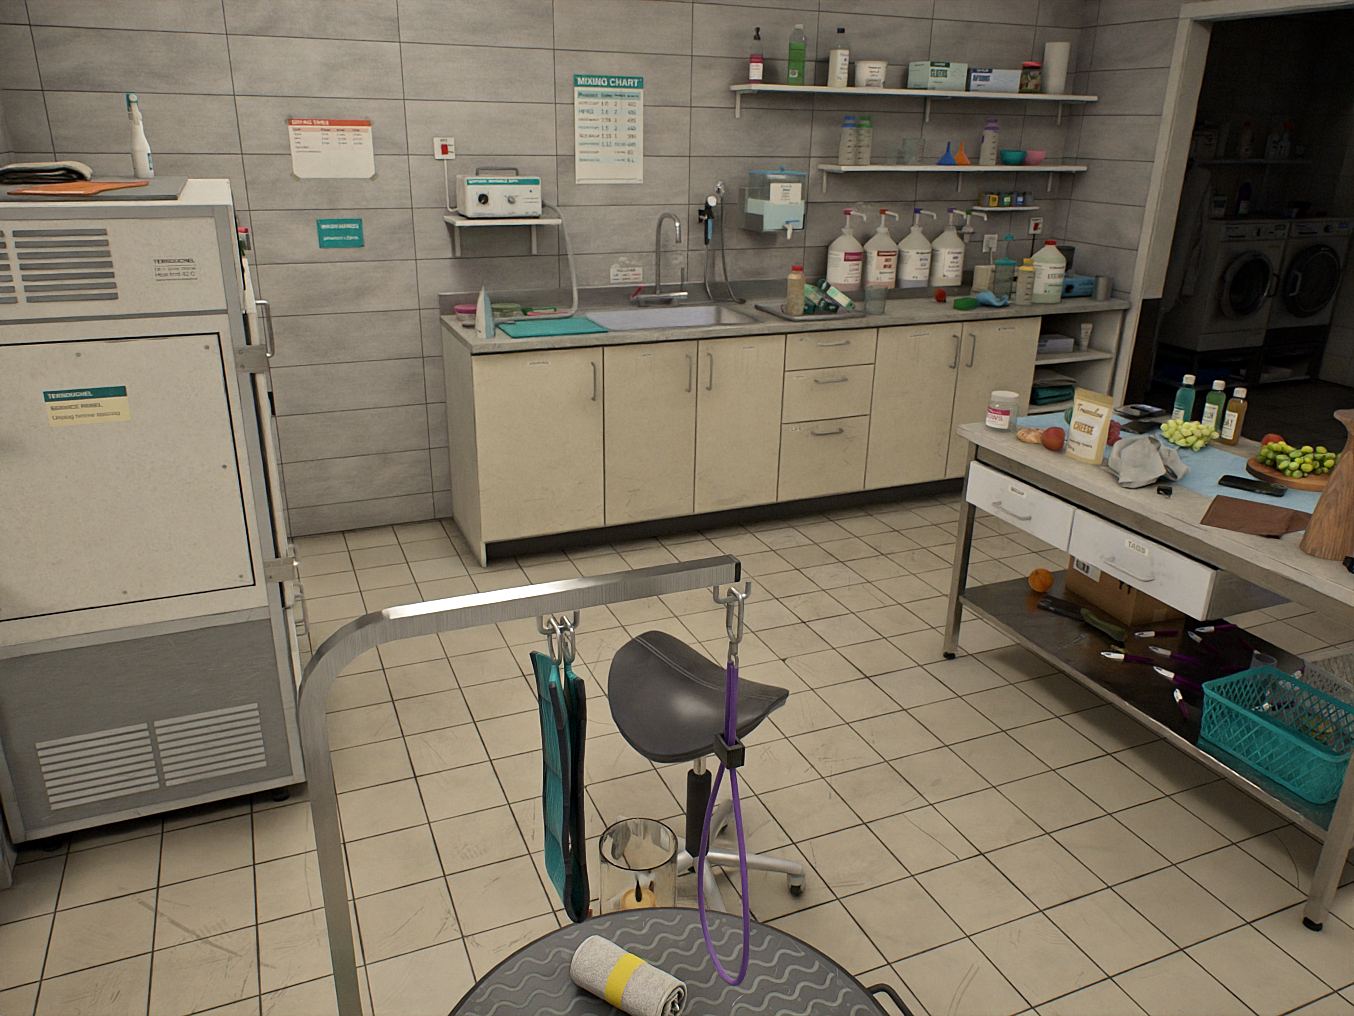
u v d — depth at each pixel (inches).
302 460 162.95
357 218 153.94
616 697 82.00
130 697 91.29
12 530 82.81
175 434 85.24
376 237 156.03
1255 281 262.89
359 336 159.97
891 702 121.83
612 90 162.43
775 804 103.12
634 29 160.77
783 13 169.41
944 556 163.79
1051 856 96.43
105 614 88.04
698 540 168.36
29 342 78.95
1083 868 94.93
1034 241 205.81
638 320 172.25
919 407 178.80
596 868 93.82
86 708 90.09
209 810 100.72
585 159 164.43
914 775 108.15
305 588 148.64
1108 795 105.45
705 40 165.79
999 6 184.83
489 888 91.14
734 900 90.24
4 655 85.81
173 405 84.43
